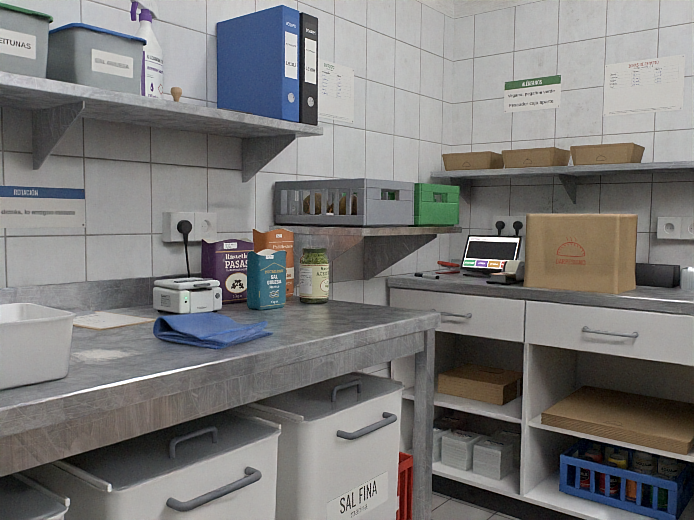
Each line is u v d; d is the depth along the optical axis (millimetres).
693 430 2155
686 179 2467
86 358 1133
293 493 1423
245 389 1204
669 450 2080
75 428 943
